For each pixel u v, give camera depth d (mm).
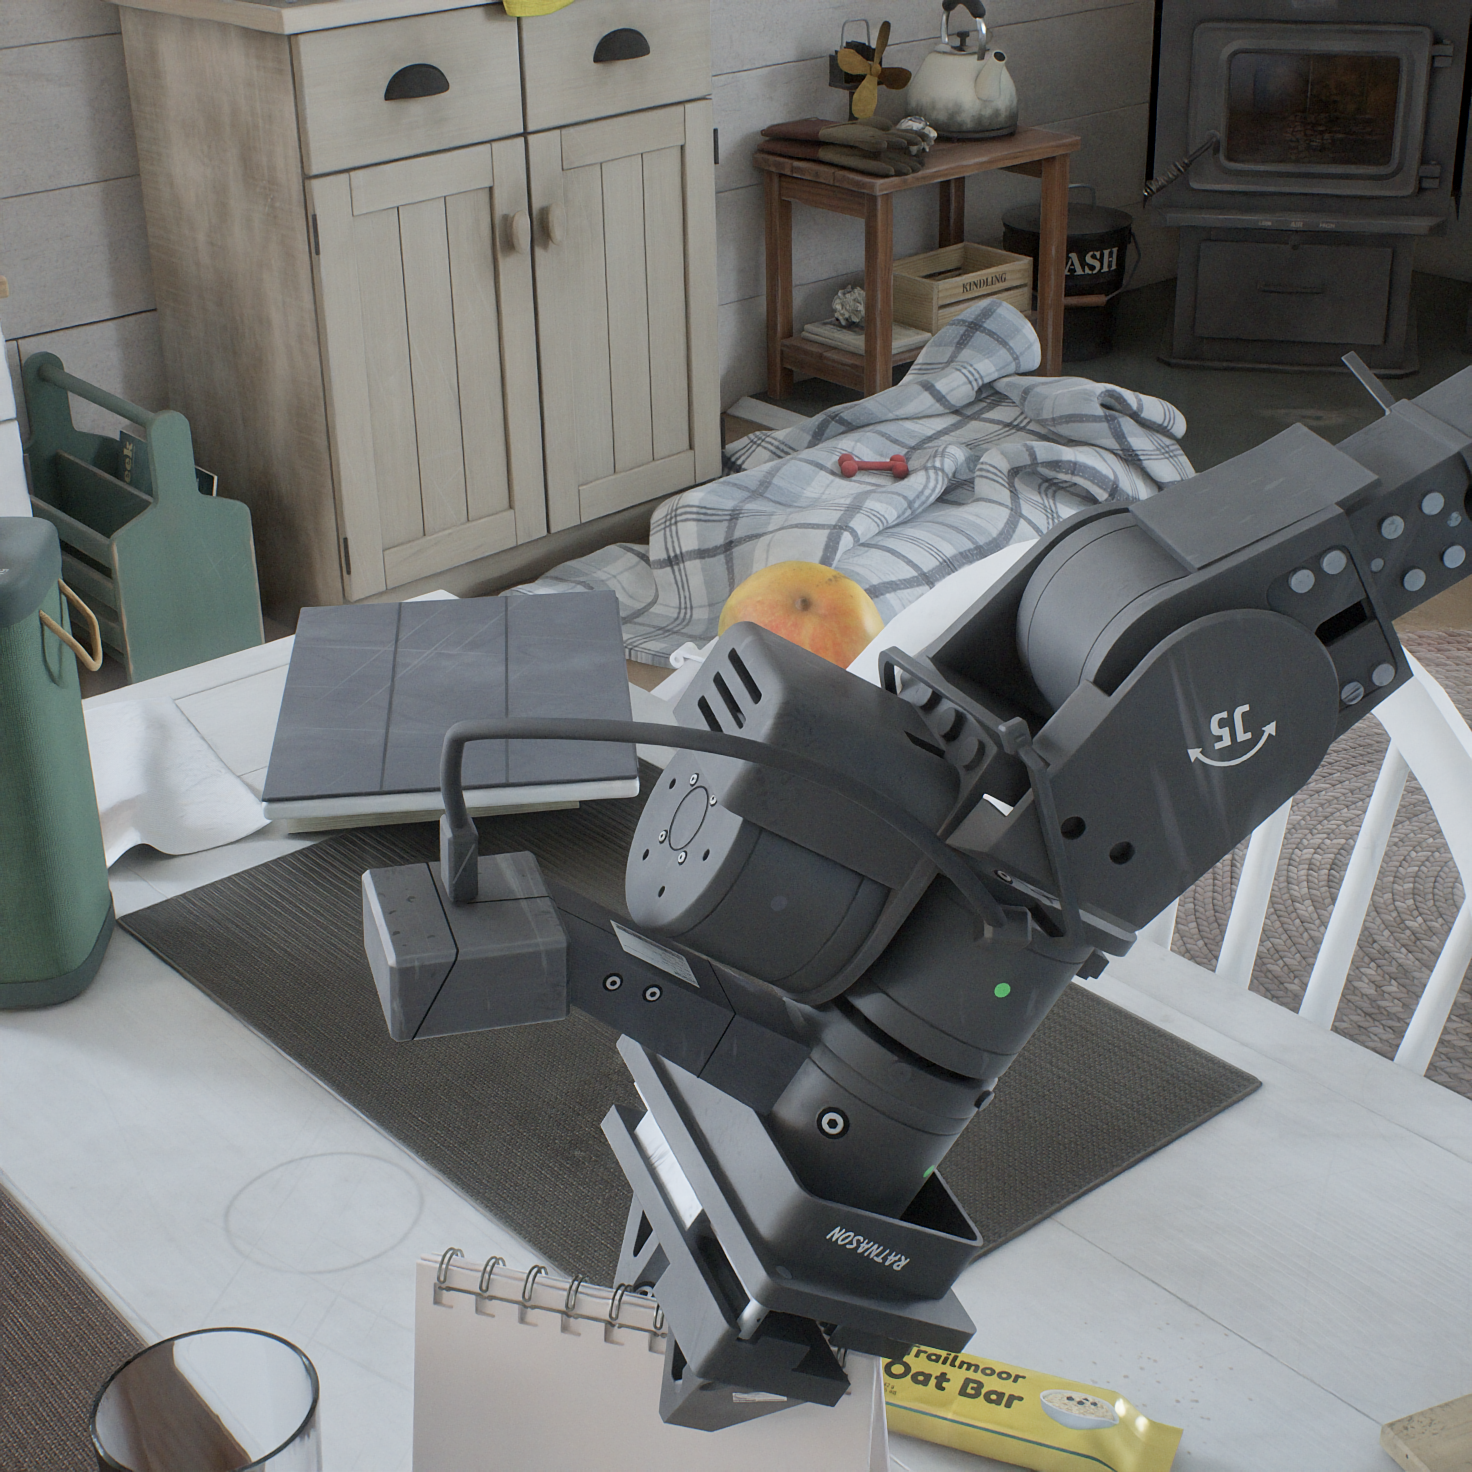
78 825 1059
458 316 3228
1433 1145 948
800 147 3997
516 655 1312
